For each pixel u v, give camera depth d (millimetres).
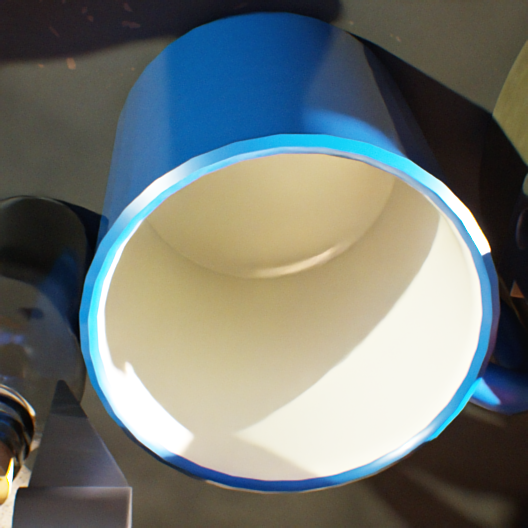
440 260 252
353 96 229
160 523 365
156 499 360
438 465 361
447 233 241
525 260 236
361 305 285
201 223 304
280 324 293
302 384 268
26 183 301
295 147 200
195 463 236
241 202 302
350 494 365
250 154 201
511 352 271
